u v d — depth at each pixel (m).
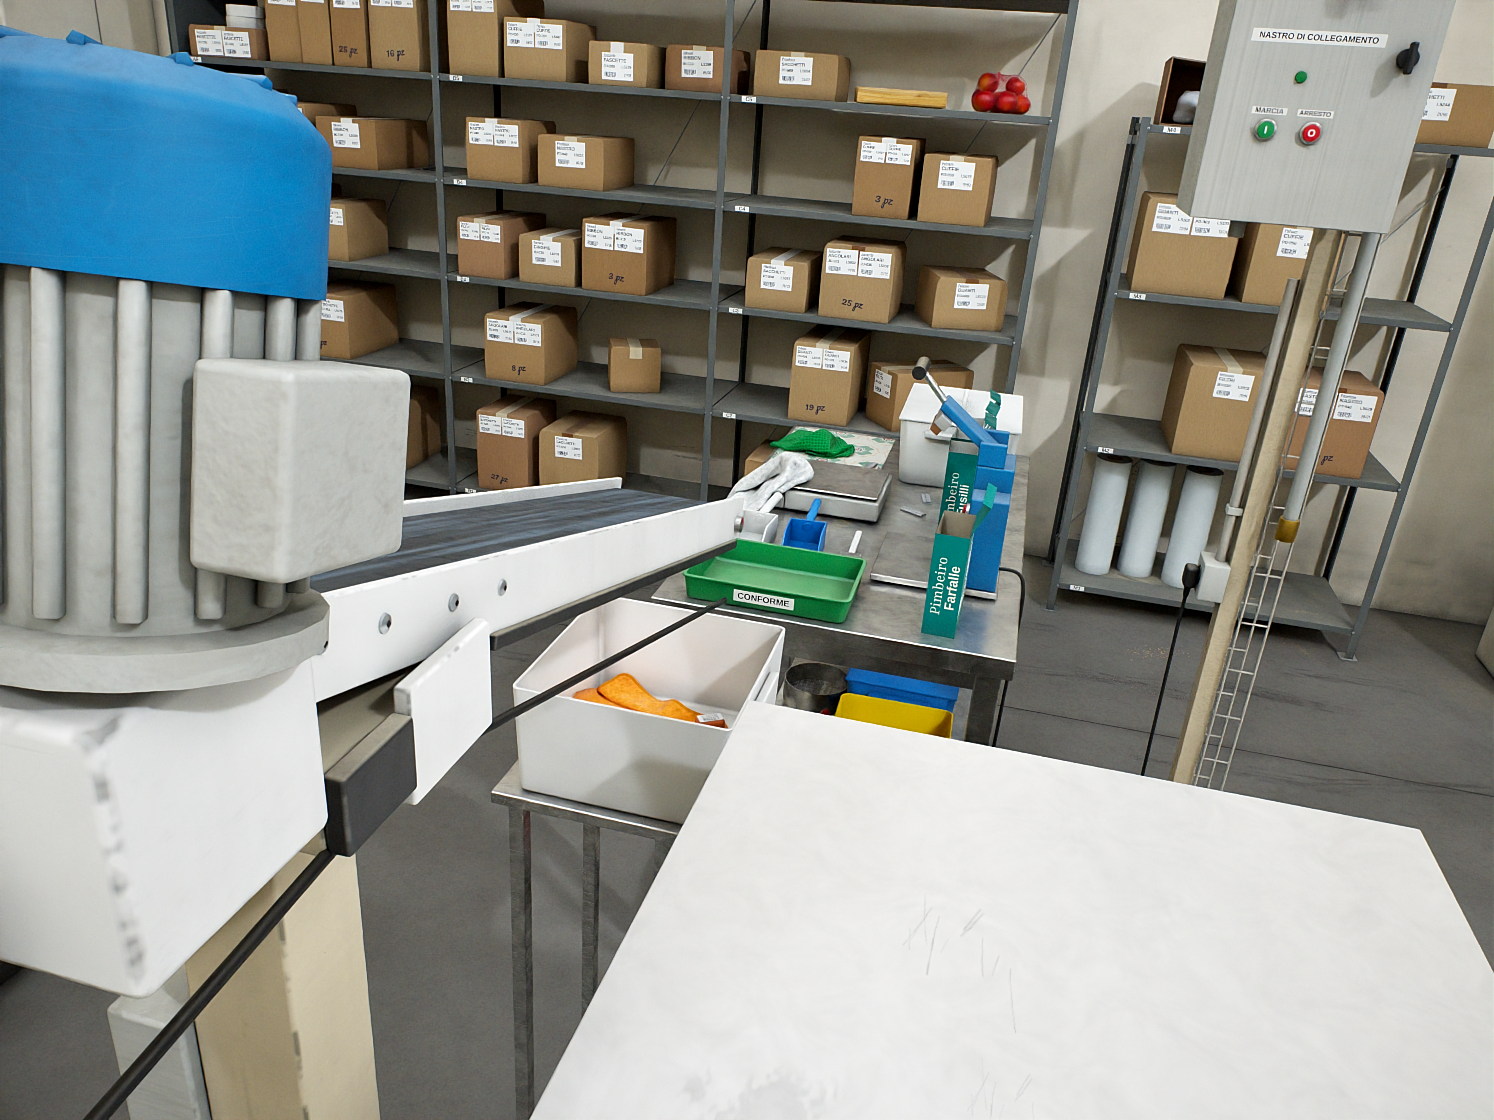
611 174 4.049
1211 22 3.759
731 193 4.286
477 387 5.013
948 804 1.090
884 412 4.089
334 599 0.564
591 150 3.950
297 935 0.675
